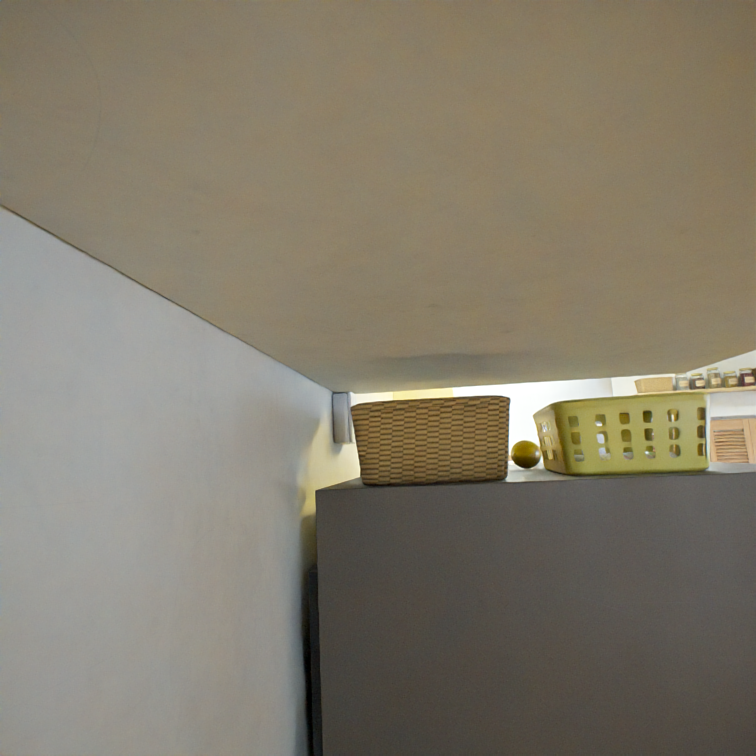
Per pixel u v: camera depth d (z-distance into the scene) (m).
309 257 0.336
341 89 0.184
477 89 0.187
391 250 0.331
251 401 0.580
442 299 0.442
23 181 0.232
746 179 0.262
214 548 0.463
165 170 0.229
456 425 0.655
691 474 0.590
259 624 0.558
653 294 0.458
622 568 0.582
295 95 0.186
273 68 0.172
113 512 0.325
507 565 0.599
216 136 0.207
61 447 0.284
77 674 0.285
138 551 0.348
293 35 0.159
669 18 0.160
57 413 0.283
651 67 0.180
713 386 4.383
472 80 0.183
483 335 0.589
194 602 0.420
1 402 0.247
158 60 0.167
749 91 0.195
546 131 0.214
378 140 0.215
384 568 0.617
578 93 0.192
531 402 3.945
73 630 0.284
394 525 0.623
